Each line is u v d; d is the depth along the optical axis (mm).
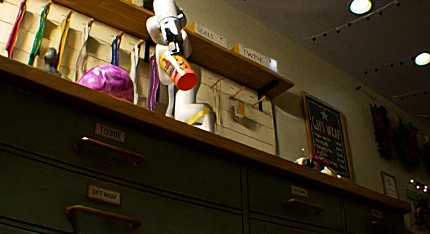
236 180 1219
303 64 3168
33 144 885
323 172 1566
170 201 1051
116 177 986
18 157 851
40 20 1813
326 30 3110
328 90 3247
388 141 3393
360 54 3345
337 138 3024
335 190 1479
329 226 1399
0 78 888
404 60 3401
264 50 2916
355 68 3504
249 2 2873
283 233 1249
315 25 3065
